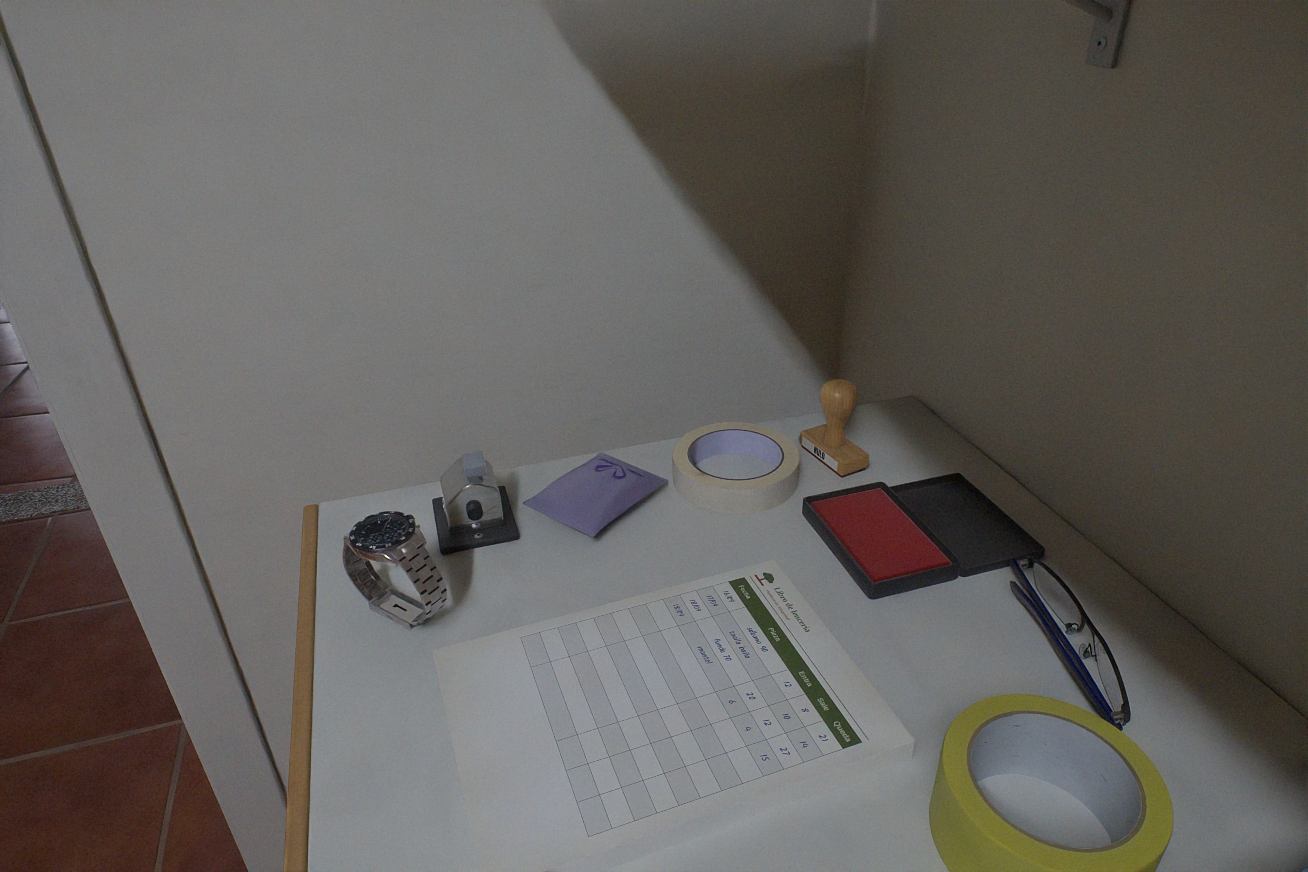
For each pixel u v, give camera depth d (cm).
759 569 61.0
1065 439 66.7
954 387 79.4
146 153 69.2
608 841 43.3
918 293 82.3
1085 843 44.5
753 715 49.9
